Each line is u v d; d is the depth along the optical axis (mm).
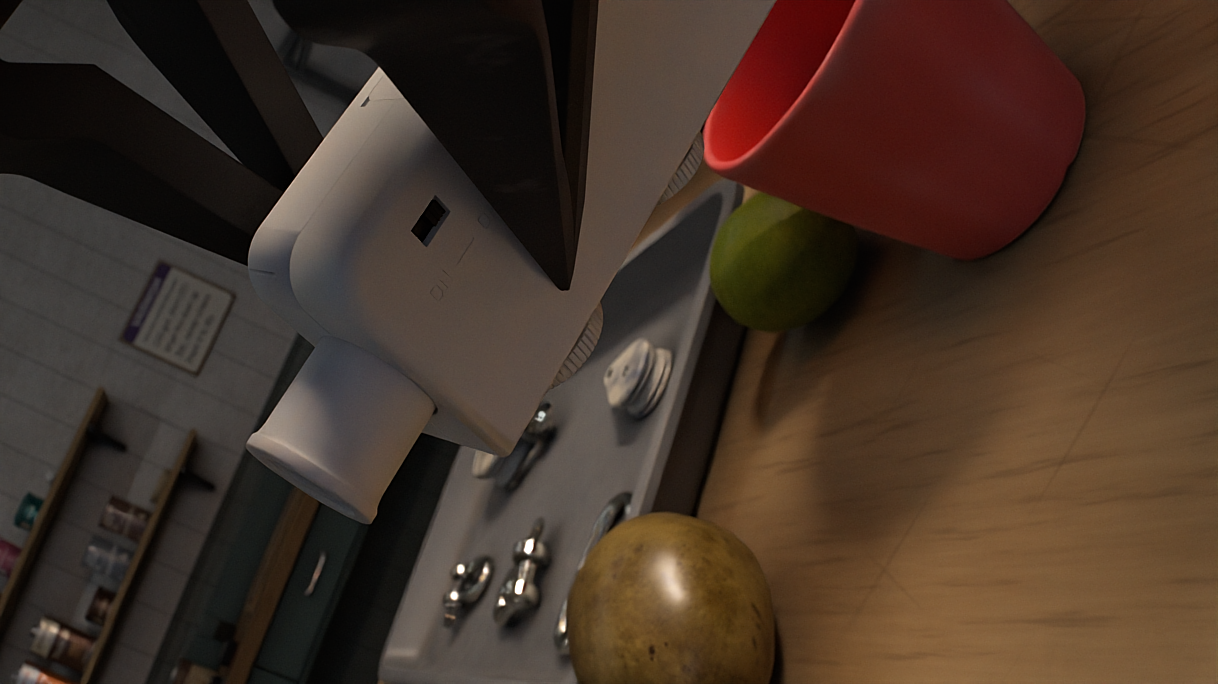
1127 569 231
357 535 2773
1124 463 247
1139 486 239
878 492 345
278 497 3209
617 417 618
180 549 3092
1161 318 255
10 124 115
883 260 410
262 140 153
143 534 2885
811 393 419
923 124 296
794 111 292
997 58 297
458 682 567
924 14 285
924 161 304
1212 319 238
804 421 414
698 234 565
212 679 2595
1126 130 298
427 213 133
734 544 351
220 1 146
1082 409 270
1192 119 272
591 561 357
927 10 286
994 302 329
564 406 735
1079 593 242
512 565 682
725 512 443
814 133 297
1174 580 217
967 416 317
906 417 348
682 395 462
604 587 339
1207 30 279
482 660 651
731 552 344
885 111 292
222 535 3147
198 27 144
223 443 3206
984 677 260
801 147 301
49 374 3054
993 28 298
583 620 342
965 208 318
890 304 391
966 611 278
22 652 2861
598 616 334
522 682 474
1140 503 236
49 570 2939
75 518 2998
